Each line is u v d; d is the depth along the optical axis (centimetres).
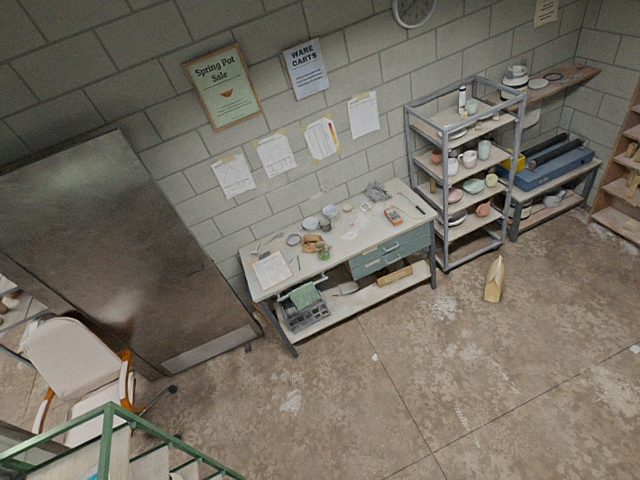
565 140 288.3
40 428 220.1
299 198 257.9
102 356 240.3
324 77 208.6
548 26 244.1
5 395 334.4
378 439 227.1
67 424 131.1
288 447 237.7
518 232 301.0
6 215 178.6
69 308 228.9
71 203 185.1
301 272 230.3
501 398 225.4
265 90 203.9
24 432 153.0
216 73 187.5
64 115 177.2
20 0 147.6
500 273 260.9
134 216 200.7
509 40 240.0
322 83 210.4
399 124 249.7
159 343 271.0
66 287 215.1
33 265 199.6
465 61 237.7
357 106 229.7
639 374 215.3
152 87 183.2
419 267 289.7
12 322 242.3
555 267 280.0
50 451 161.5
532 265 286.5
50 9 152.4
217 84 190.9
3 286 229.4
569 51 263.3
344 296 288.8
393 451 220.3
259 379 278.2
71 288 216.6
